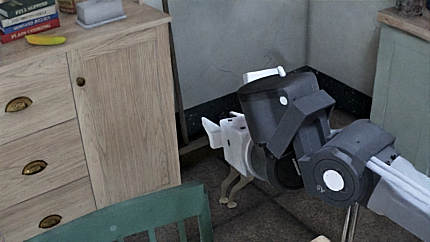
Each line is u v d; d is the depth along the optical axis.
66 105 1.780
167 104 2.052
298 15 2.903
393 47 2.019
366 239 2.079
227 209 2.282
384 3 2.463
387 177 0.407
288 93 0.461
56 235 0.911
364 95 2.801
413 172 0.433
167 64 1.970
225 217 2.239
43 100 1.716
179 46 2.503
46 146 1.797
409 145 2.118
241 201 2.326
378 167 0.413
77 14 1.838
